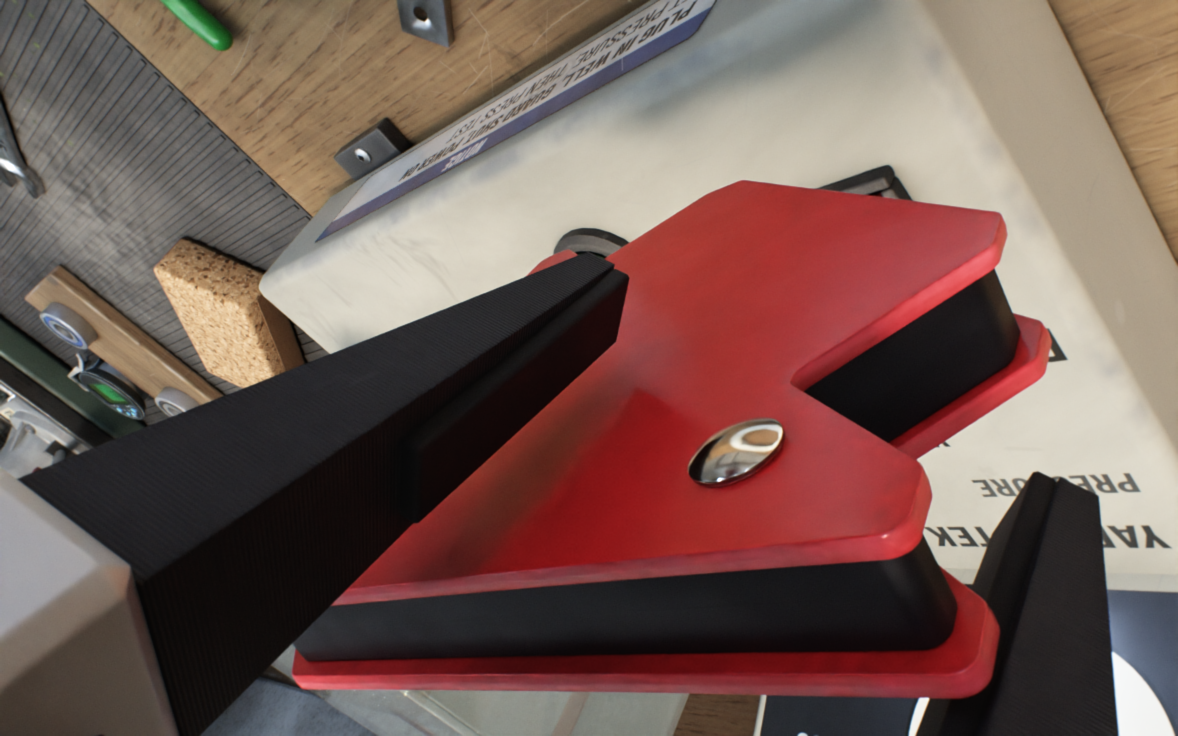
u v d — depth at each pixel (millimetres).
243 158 449
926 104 185
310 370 70
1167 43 224
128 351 710
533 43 312
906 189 203
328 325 384
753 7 196
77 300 671
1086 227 214
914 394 81
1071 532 72
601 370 100
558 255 161
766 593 63
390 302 345
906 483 56
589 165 241
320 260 346
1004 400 81
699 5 222
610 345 96
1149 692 257
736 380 80
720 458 67
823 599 61
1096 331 214
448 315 79
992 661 58
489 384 76
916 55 179
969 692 57
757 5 195
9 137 530
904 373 80
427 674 89
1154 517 251
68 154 526
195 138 453
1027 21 206
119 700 54
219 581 59
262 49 377
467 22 317
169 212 528
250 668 67
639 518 69
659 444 77
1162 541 257
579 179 247
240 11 365
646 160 230
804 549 56
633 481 74
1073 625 64
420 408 71
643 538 66
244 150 442
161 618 55
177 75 418
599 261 92
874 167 202
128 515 56
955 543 303
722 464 67
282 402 66
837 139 201
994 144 189
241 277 525
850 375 79
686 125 216
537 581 71
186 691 61
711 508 65
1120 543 266
